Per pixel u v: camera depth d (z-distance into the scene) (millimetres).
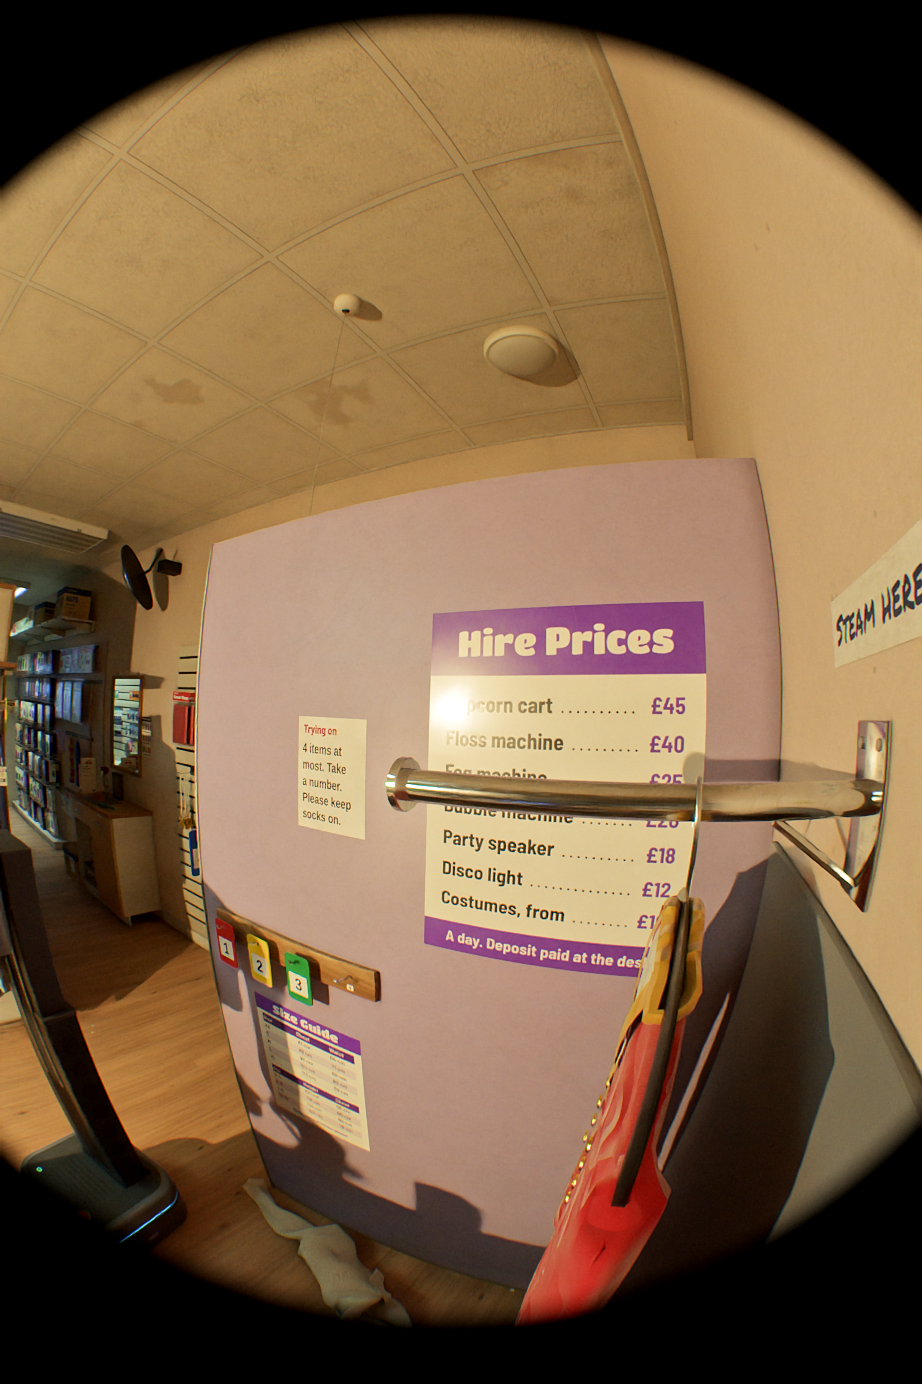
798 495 383
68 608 3604
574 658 675
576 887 641
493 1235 568
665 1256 185
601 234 859
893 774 193
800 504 381
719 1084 380
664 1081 149
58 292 803
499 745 713
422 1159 683
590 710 659
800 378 282
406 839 767
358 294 1169
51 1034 608
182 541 3216
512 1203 575
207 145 495
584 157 602
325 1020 815
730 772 565
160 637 3224
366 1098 758
